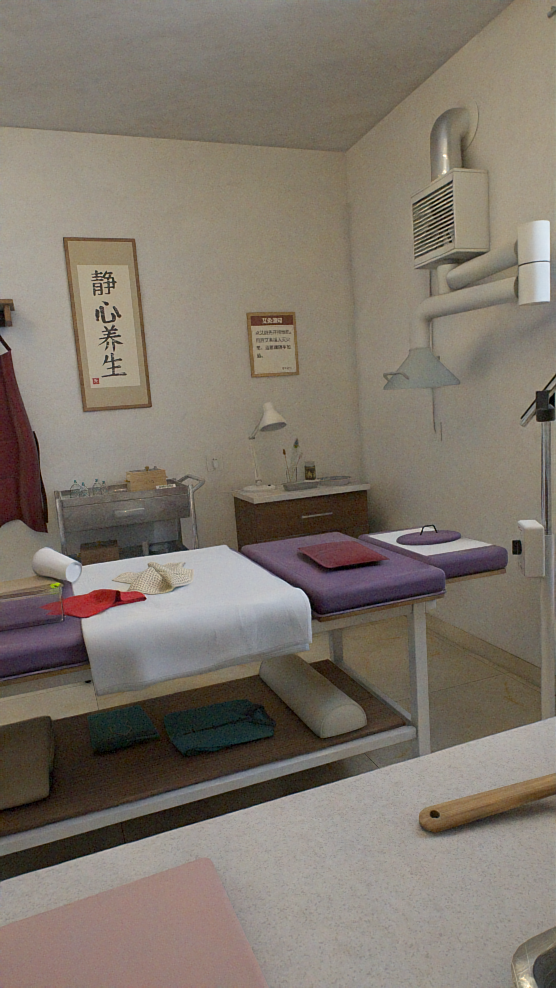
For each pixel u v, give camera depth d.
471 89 2.429
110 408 3.102
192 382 3.243
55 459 3.053
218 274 3.226
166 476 3.088
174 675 1.479
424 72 2.615
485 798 0.464
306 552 1.991
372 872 0.415
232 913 0.368
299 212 3.337
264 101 2.761
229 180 3.190
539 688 2.452
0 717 2.543
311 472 3.401
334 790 0.506
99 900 0.384
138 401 3.145
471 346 2.609
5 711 2.594
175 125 2.927
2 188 2.842
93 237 2.998
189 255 3.164
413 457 3.121
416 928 0.369
